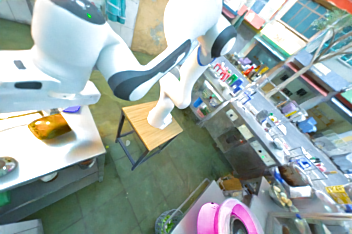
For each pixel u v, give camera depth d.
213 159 1.814
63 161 0.376
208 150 1.875
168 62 0.279
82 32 0.171
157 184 1.163
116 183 0.993
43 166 0.347
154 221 0.980
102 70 0.249
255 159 1.515
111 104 1.420
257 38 9.331
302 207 1.272
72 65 0.202
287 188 1.361
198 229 0.530
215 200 0.678
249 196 0.936
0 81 0.172
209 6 0.291
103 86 1.514
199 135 1.979
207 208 0.585
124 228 0.862
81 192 0.853
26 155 0.342
